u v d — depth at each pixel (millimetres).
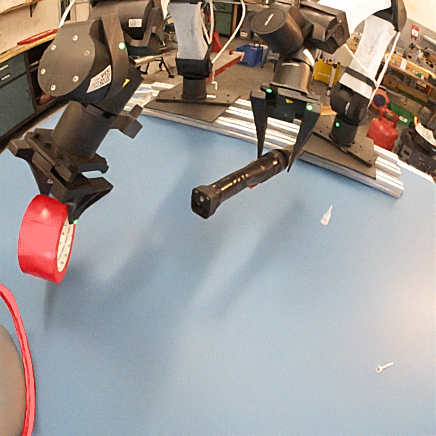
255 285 408
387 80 3255
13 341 301
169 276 410
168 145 636
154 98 733
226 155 621
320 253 452
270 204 524
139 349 330
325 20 323
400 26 382
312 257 446
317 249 458
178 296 389
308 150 596
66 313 352
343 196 555
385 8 351
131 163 585
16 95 2034
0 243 418
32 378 260
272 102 385
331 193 559
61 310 354
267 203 525
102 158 317
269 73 3658
